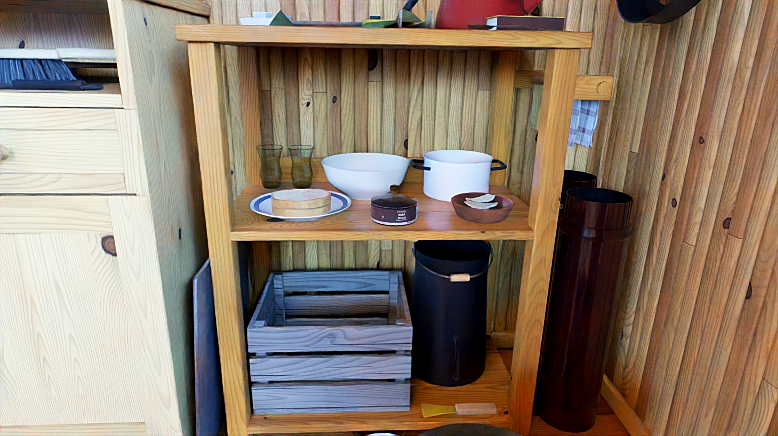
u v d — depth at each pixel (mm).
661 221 953
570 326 975
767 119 706
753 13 730
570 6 1090
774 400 698
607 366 1166
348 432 1031
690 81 871
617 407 1086
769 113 702
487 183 1033
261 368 958
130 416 900
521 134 1173
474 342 1069
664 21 773
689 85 873
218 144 784
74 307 826
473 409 998
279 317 1193
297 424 968
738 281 759
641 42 1017
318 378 972
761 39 716
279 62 1094
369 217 916
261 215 917
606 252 912
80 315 831
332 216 918
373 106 1135
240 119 1129
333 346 951
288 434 1023
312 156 1165
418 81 1122
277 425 964
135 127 731
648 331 994
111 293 822
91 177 752
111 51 822
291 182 1159
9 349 844
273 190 1088
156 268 803
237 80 1102
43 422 894
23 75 830
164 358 856
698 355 848
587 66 1137
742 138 751
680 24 900
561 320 987
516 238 863
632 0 866
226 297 869
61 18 1035
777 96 691
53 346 847
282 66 1100
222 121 785
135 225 779
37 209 763
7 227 769
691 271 865
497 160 1089
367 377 978
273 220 891
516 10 878
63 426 891
